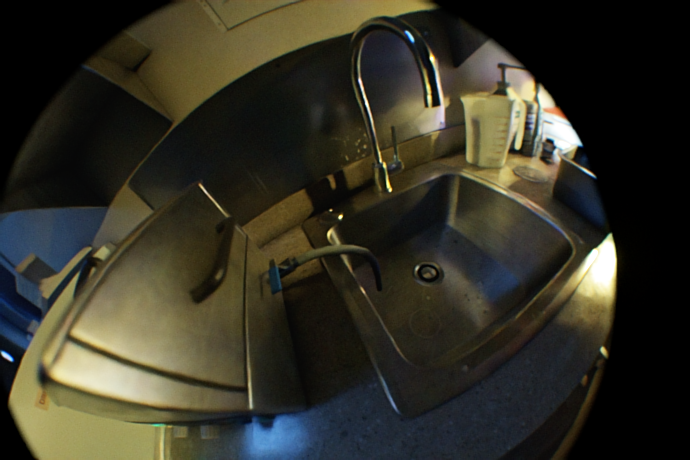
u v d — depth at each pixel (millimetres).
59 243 263
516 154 220
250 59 170
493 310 252
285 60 182
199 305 117
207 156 302
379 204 376
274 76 206
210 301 131
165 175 298
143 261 83
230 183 365
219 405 88
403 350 323
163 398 61
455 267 350
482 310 268
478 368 128
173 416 83
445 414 125
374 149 304
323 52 174
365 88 240
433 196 372
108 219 308
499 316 239
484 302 272
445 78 192
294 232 470
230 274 181
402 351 323
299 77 215
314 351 248
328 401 197
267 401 132
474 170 278
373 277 462
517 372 99
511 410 85
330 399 197
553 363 72
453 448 100
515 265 238
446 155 364
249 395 115
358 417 169
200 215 170
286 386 173
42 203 110
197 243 146
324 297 296
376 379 186
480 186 252
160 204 343
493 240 282
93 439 137
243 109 247
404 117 294
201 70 162
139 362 59
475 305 282
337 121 300
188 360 86
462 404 121
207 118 241
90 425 148
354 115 291
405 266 429
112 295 58
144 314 72
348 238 434
